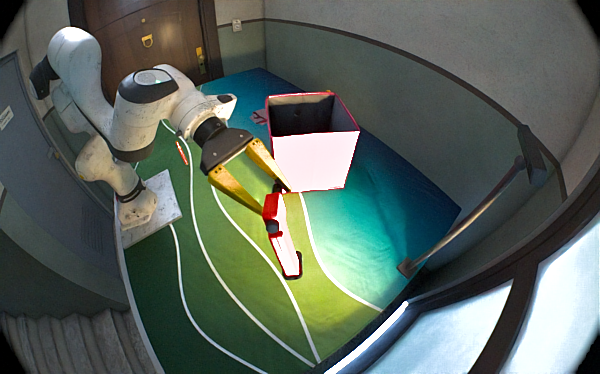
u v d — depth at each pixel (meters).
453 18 0.476
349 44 0.992
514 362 0.131
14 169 0.280
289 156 0.641
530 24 0.203
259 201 0.771
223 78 1.542
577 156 0.204
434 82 0.729
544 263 0.261
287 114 0.815
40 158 0.567
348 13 0.861
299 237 0.684
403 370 0.505
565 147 0.286
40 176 0.551
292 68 1.535
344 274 0.604
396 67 0.850
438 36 0.584
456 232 0.384
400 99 0.934
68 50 0.139
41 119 0.556
